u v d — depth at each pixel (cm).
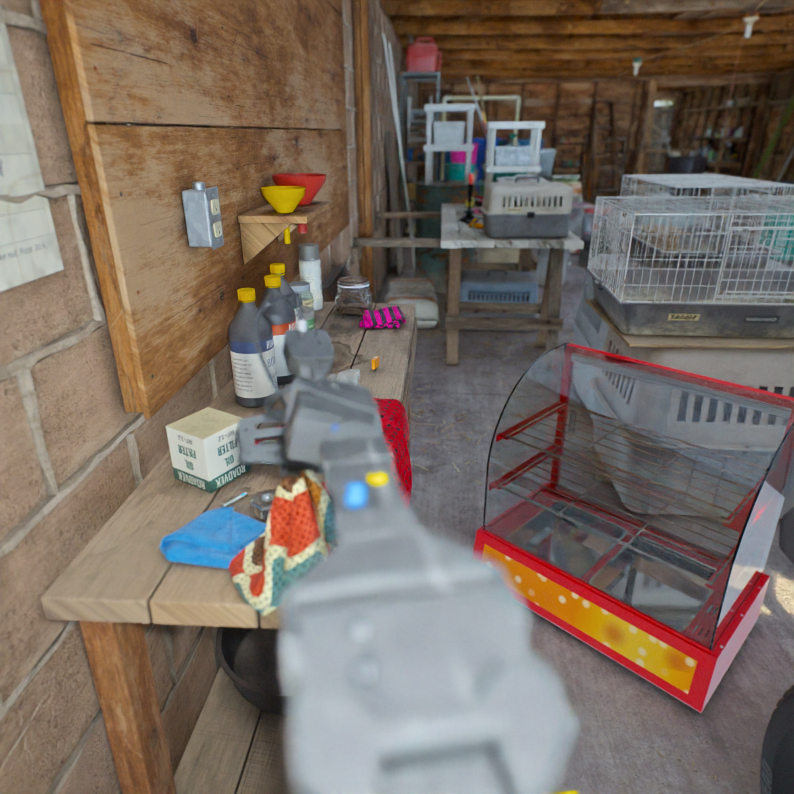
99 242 94.1
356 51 361.2
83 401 94.4
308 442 43.2
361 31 356.9
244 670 129.1
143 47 99.7
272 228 147.0
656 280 253.2
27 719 84.3
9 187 77.0
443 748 20.7
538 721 20.9
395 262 688.8
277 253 182.8
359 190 392.0
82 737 97.6
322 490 71.9
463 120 1270.2
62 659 91.5
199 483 94.5
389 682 22.4
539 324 371.0
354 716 20.8
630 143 1259.2
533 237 351.6
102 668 82.9
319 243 246.0
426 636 24.0
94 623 79.8
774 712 115.6
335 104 275.2
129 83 95.4
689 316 206.4
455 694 22.1
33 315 82.6
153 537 83.8
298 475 70.4
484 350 409.9
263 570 71.5
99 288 98.1
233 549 79.8
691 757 144.4
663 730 150.6
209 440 91.1
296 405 44.8
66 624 92.3
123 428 106.6
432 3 559.3
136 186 98.0
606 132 1262.1
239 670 129.1
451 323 374.4
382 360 148.8
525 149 475.0
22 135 79.2
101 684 84.1
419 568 28.0
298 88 204.8
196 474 94.1
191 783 107.8
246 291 116.0
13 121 77.6
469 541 218.1
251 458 59.0
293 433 42.8
